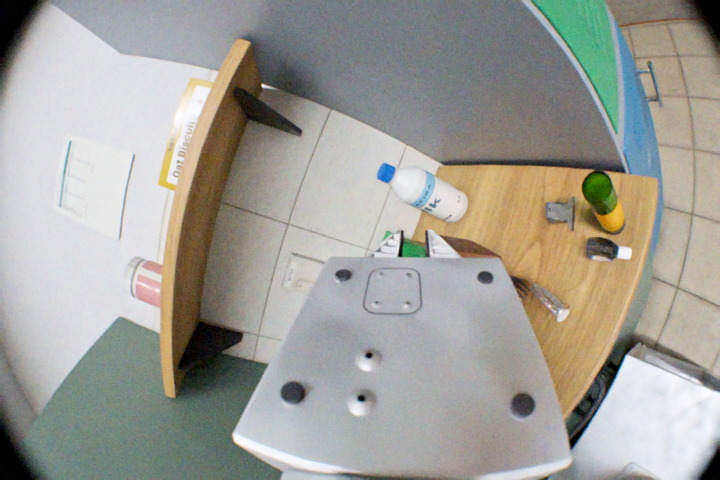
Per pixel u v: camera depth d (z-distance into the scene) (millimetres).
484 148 379
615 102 144
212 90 244
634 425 136
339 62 275
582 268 218
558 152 255
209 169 320
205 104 246
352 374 53
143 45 242
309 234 541
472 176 460
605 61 127
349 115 486
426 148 521
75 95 233
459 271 85
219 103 253
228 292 511
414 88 285
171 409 300
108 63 256
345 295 80
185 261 324
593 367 166
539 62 136
